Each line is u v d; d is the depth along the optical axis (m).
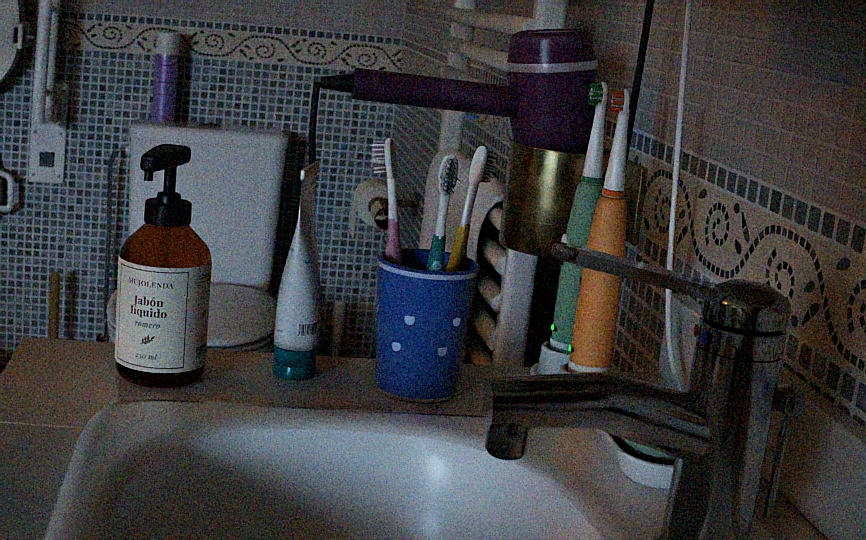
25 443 0.707
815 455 0.714
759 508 0.732
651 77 1.115
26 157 2.828
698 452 0.588
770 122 0.853
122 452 0.669
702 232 0.969
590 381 0.579
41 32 2.598
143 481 0.660
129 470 0.650
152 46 2.817
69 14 2.767
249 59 2.862
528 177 1.088
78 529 0.568
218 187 2.756
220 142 2.726
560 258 0.562
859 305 0.710
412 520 0.759
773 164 0.844
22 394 0.787
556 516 0.690
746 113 0.896
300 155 2.935
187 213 0.827
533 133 1.082
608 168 0.845
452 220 1.420
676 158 0.913
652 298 1.076
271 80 2.882
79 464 0.646
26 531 0.594
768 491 0.616
